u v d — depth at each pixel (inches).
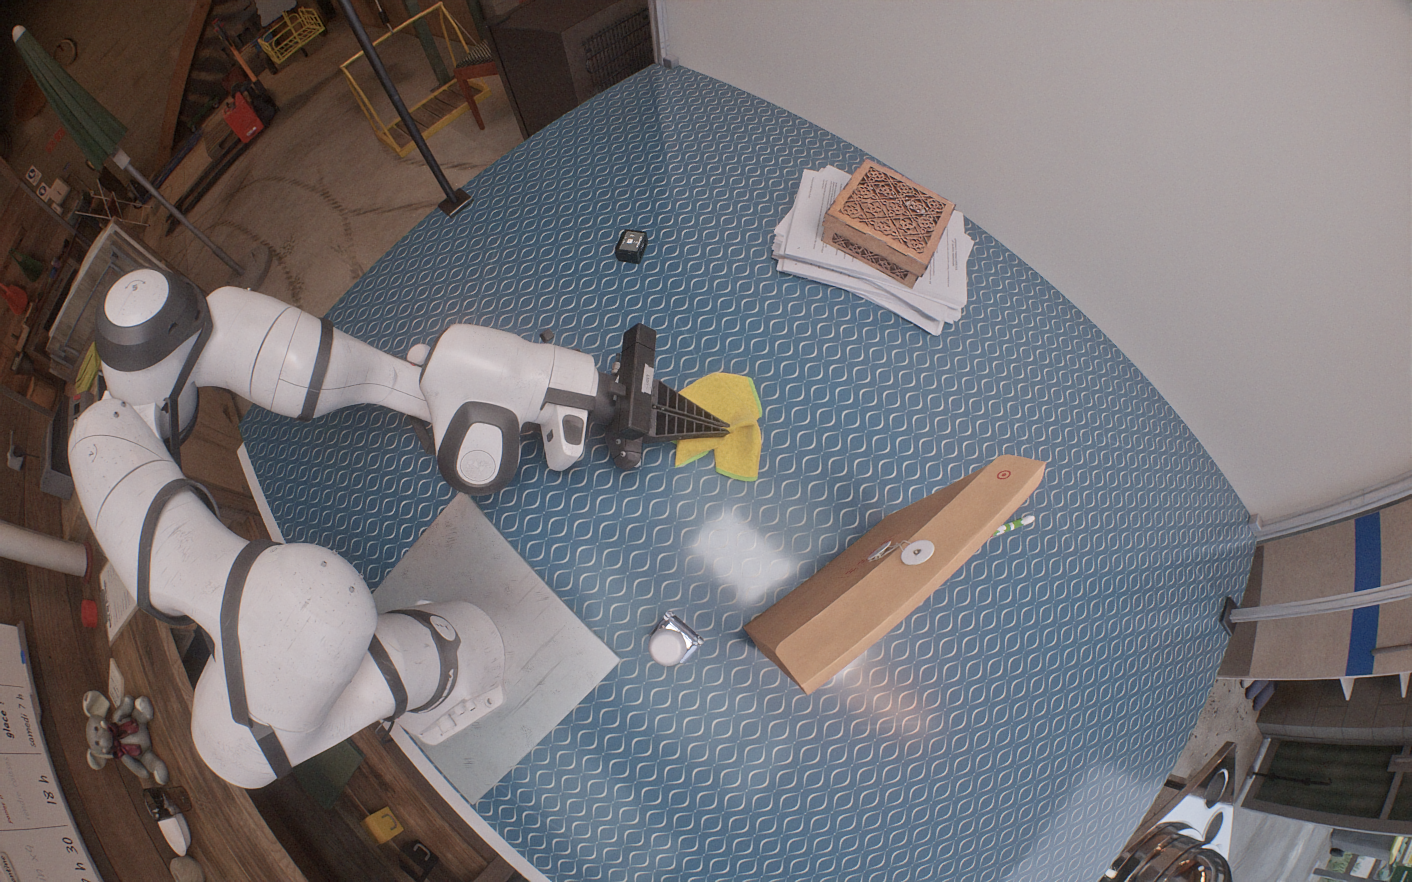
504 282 29.62
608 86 54.75
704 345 27.71
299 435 26.89
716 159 32.54
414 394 20.33
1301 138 6.76
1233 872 28.76
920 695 21.65
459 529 24.46
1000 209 27.86
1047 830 18.21
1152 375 26.05
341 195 80.78
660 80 36.39
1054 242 26.22
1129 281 23.12
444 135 83.85
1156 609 21.81
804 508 24.81
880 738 21.08
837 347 27.52
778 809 20.14
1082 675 21.14
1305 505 16.95
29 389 55.88
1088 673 21.13
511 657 22.42
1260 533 21.64
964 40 19.52
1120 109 15.55
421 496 25.43
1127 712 19.99
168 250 86.68
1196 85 10.58
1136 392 26.37
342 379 16.09
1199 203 15.19
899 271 26.69
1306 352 13.02
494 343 17.64
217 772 7.38
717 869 19.09
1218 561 22.23
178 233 88.72
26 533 13.57
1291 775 26.62
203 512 9.54
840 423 26.13
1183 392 24.24
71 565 20.13
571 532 24.71
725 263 29.45
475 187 32.80
